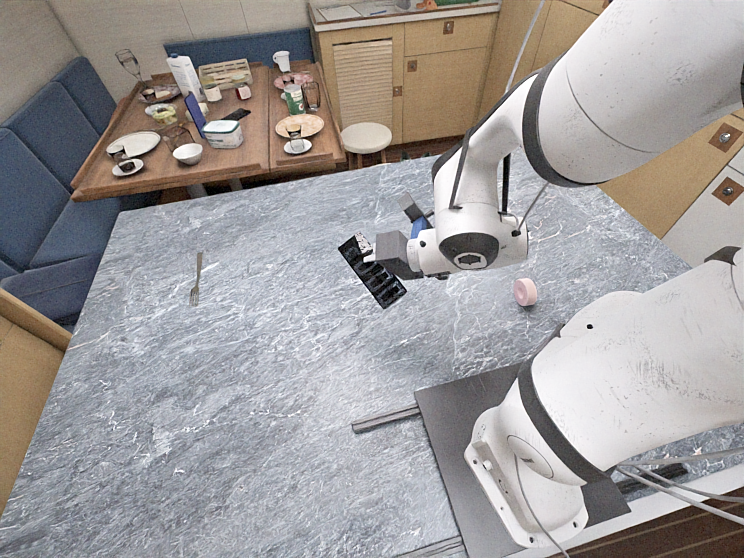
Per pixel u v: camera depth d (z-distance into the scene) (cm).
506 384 70.0
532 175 121.7
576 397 28.9
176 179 121.2
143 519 59.7
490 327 81.9
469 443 63.1
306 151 131.9
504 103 36.3
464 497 57.6
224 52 218.8
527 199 113.0
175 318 87.6
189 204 119.2
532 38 179.1
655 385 24.5
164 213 116.5
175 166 128.7
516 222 49.2
